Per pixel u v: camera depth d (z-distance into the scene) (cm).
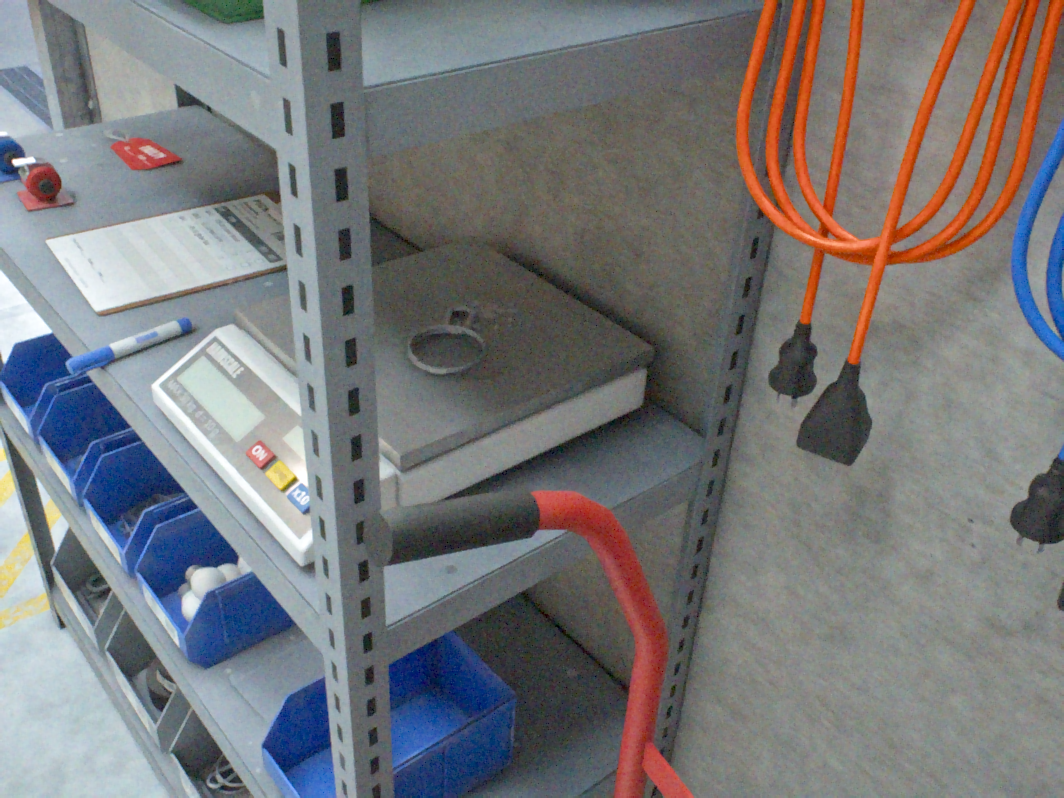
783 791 117.5
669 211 101.3
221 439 96.9
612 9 75.7
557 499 65.7
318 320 65.0
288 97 58.3
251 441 95.5
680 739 130.2
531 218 118.7
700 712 125.0
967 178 76.6
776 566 106.2
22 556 224.6
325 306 64.6
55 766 182.9
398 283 113.0
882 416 89.7
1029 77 70.7
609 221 108.6
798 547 102.9
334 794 120.0
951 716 94.8
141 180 152.6
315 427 71.1
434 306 109.3
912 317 84.1
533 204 117.5
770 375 87.6
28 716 191.1
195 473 99.0
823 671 105.9
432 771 114.3
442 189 130.8
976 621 89.1
